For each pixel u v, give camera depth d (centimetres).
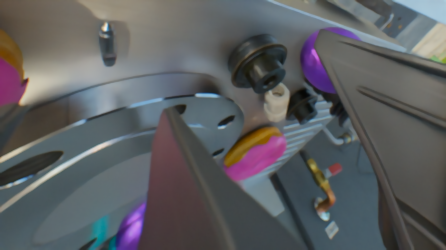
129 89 16.2
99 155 16.8
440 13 34.4
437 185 10.5
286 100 27.4
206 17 16.7
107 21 13.3
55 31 12.2
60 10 11.7
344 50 13.4
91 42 13.6
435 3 30.2
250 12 18.7
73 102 14.8
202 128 22.0
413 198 10.6
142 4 13.7
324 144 95.8
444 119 10.9
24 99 14.0
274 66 20.1
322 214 68.3
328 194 68.3
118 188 21.3
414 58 11.2
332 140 74.8
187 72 19.6
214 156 29.1
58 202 17.9
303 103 34.0
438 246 9.5
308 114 33.9
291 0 23.1
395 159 11.2
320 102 45.8
